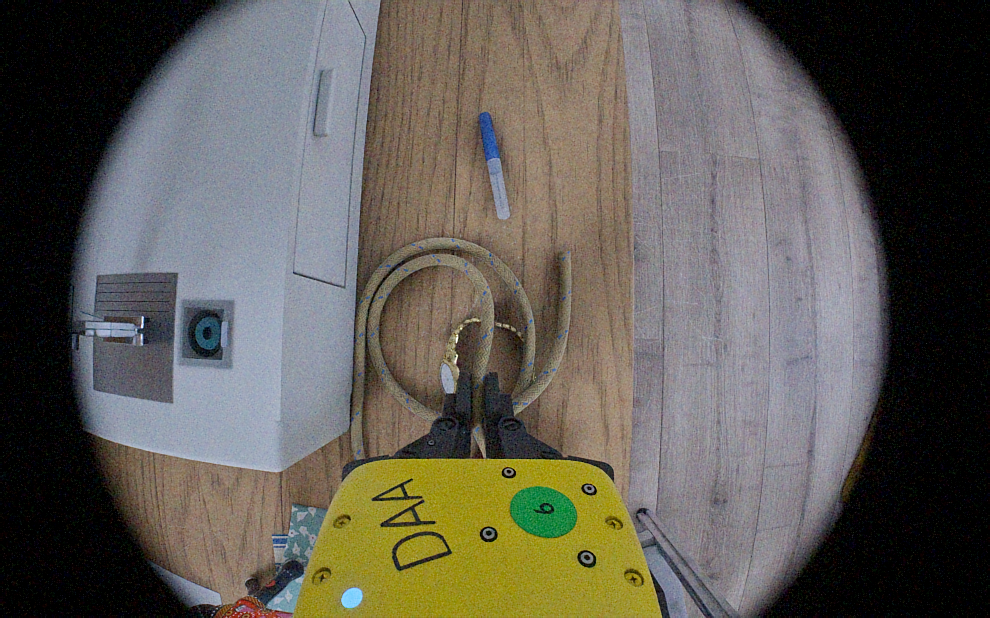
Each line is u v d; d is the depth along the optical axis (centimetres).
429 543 9.4
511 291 24.2
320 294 19.4
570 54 24.7
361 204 25.1
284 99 16.5
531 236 24.3
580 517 10.4
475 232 24.5
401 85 25.4
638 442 95.1
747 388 93.7
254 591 22.4
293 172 16.3
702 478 93.4
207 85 17.0
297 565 23.7
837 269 93.1
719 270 95.7
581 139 24.3
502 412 17.8
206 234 16.5
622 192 24.0
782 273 94.3
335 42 19.1
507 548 9.3
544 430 23.6
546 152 24.4
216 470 25.0
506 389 23.9
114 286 16.7
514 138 24.6
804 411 92.1
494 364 24.0
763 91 96.8
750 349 94.1
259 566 24.5
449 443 14.8
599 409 23.4
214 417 16.0
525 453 14.3
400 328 24.6
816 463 91.0
